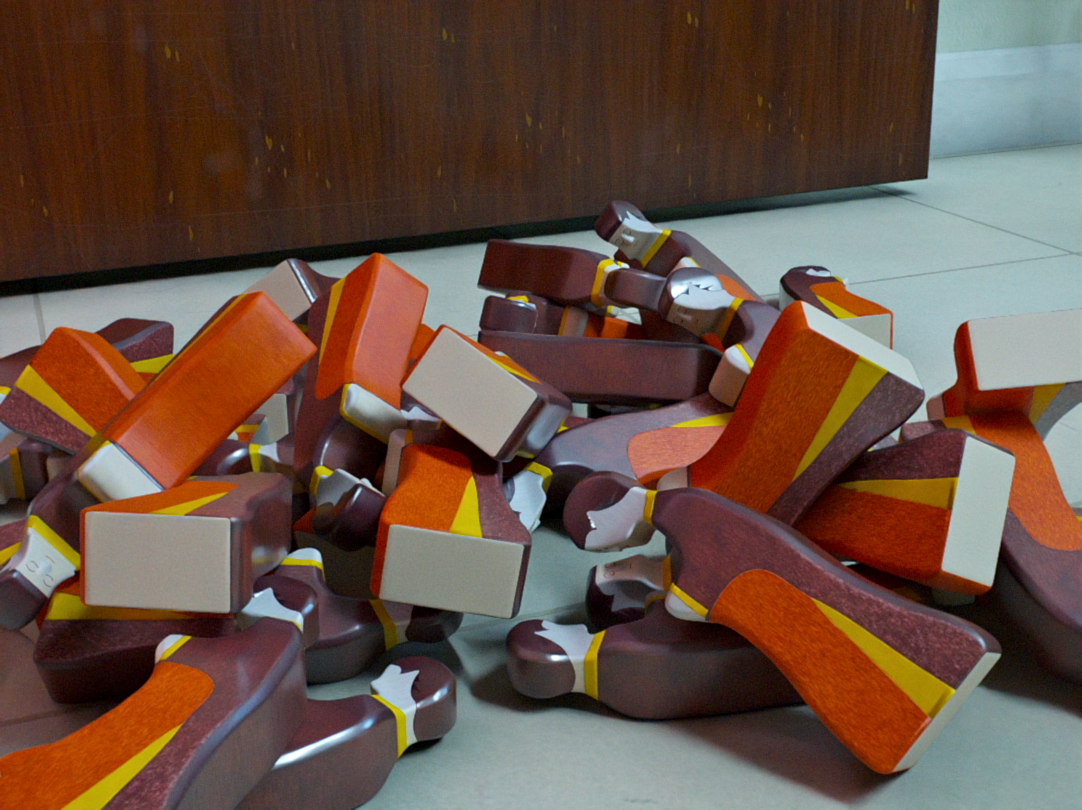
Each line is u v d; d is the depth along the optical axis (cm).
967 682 36.7
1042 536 43.1
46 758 31.8
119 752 32.1
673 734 40.7
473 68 91.4
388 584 41.6
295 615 38.9
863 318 69.3
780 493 43.0
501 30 91.3
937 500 40.9
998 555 42.9
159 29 84.1
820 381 41.6
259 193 89.1
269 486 42.1
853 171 103.8
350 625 42.5
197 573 36.4
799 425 42.1
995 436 46.5
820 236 95.6
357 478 48.7
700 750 39.9
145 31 83.8
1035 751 39.4
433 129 91.8
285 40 86.8
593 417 60.4
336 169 90.4
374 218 92.2
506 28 91.4
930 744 38.5
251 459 50.9
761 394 41.9
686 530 40.1
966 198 105.4
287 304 62.8
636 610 45.5
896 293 82.3
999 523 41.8
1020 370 45.6
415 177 92.3
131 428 42.1
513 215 95.6
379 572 41.6
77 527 42.3
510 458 45.5
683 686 40.8
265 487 41.9
